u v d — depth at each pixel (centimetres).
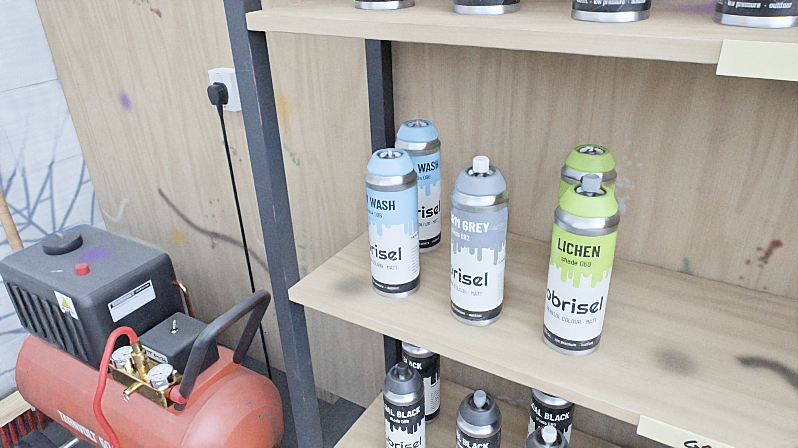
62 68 140.8
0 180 138.2
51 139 146.3
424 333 69.4
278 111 108.6
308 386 89.0
